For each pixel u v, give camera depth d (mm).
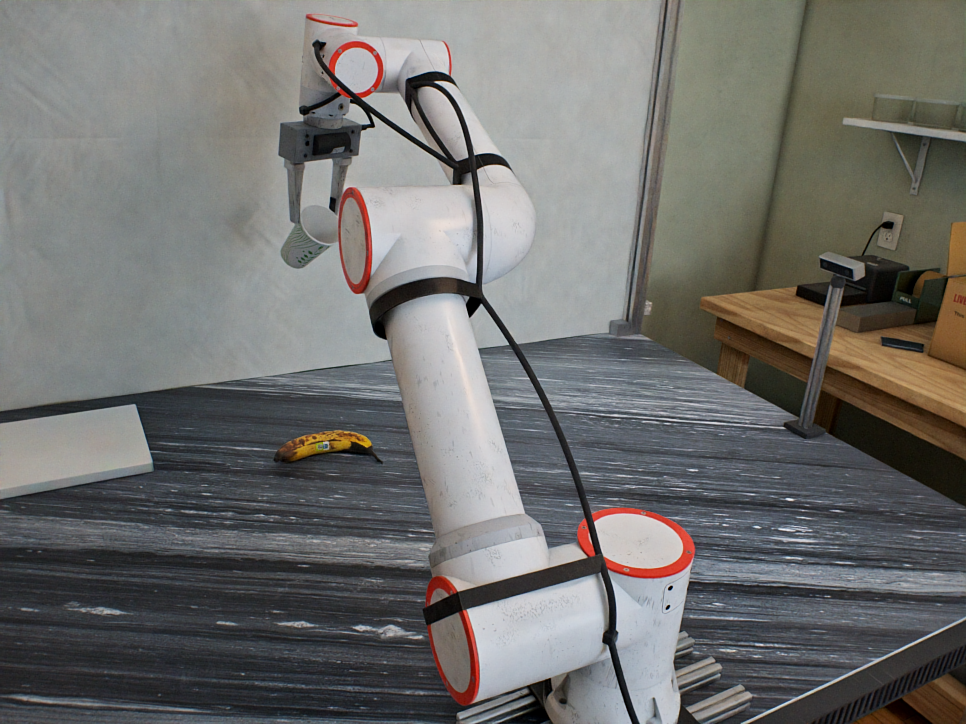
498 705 848
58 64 1305
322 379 1685
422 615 1003
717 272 2912
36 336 1443
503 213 870
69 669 875
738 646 983
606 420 1581
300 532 1156
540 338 1994
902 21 2358
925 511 1318
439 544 731
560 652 699
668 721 798
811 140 2715
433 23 1585
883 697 952
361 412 1546
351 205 840
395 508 1233
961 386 1733
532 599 697
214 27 1401
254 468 1319
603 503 1285
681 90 2549
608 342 2016
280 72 1480
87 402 1509
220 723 821
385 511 1223
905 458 2532
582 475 1367
